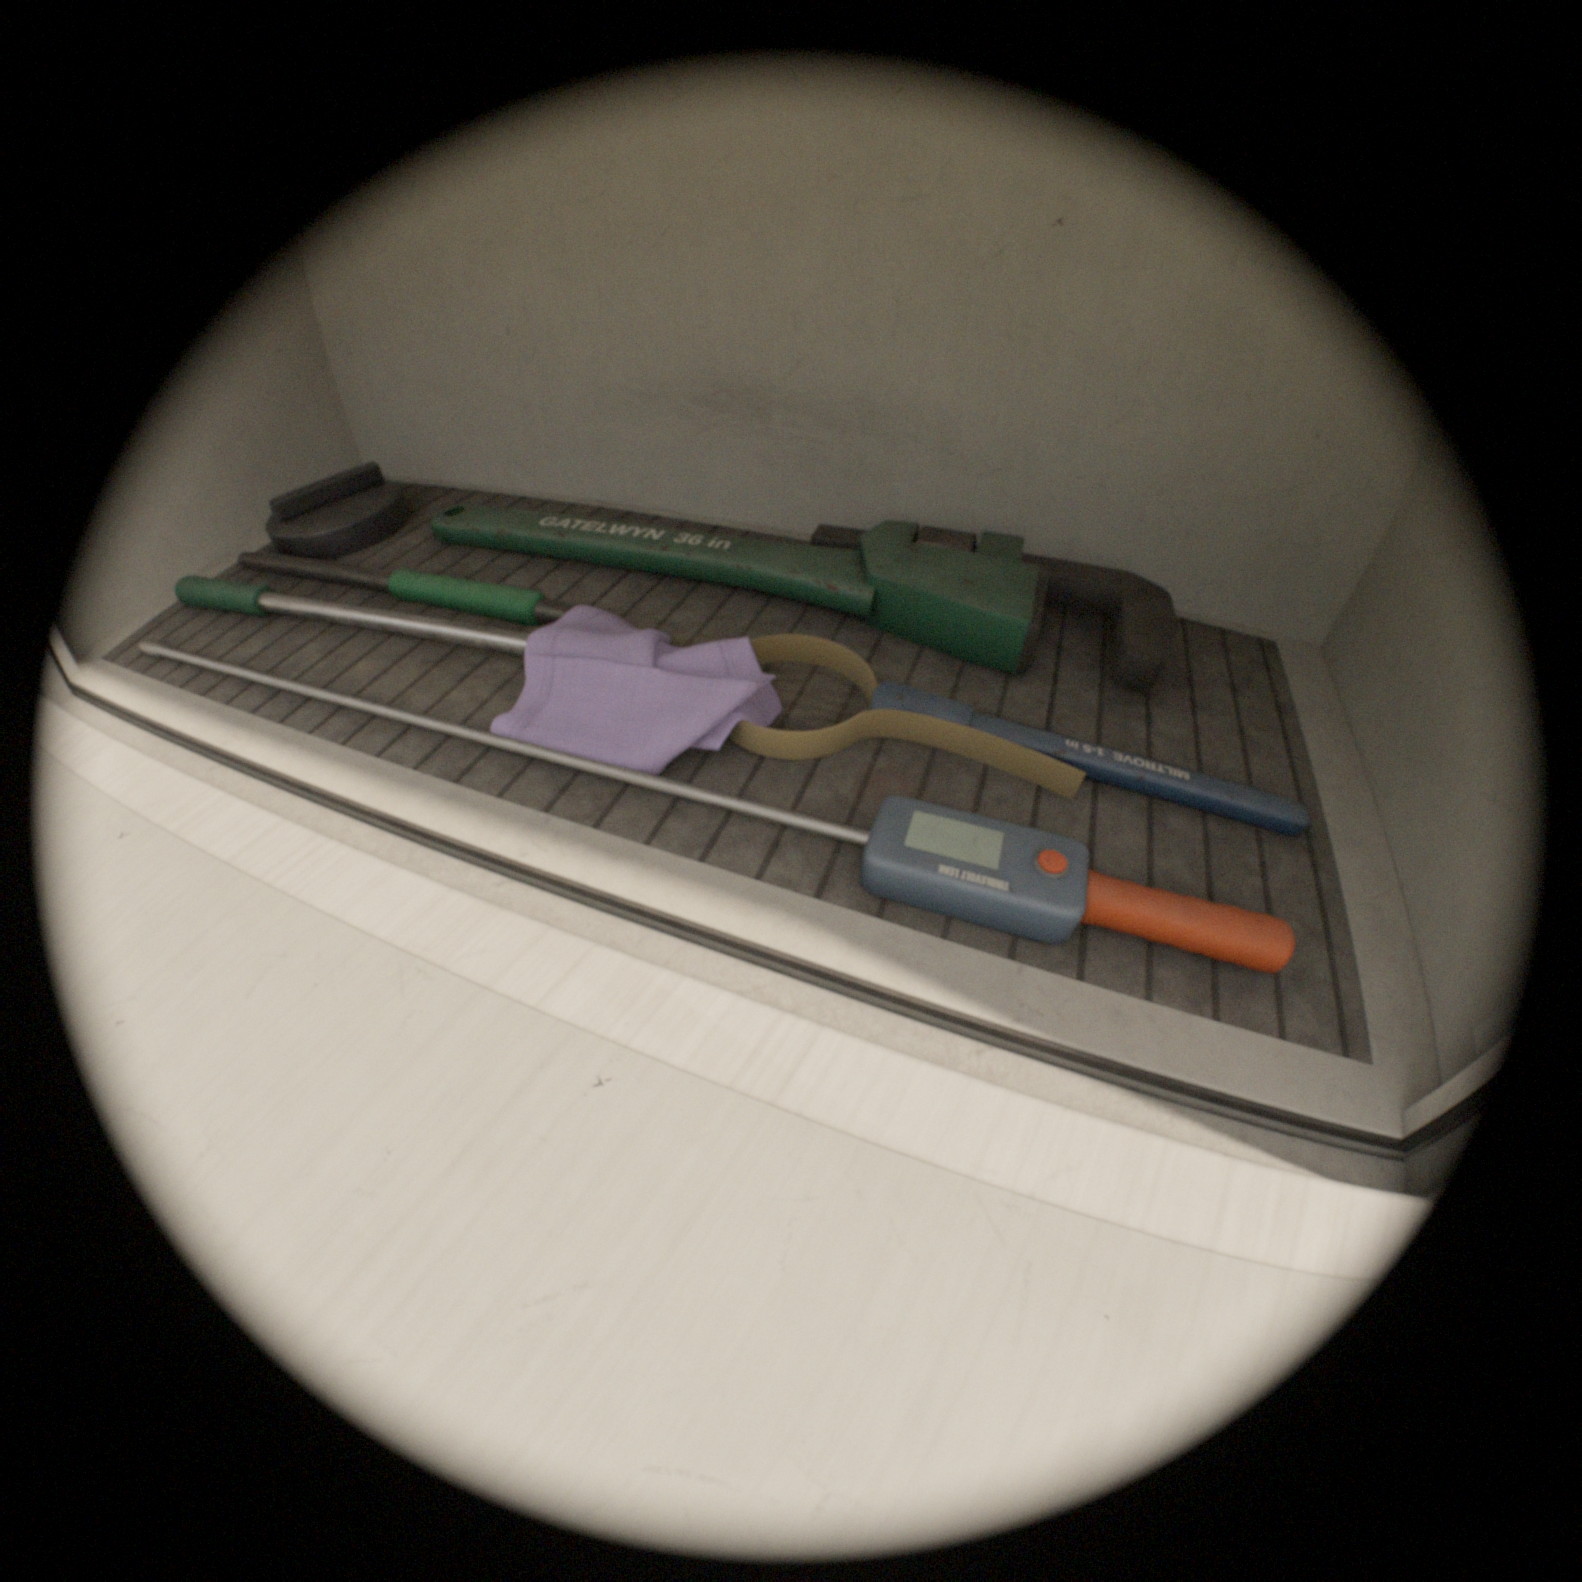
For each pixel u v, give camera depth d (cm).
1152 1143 29.2
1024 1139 29.5
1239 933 35.1
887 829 39.8
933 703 49.4
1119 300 49.3
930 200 48.8
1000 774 48.3
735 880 41.5
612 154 52.9
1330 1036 34.1
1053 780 46.5
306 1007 32.9
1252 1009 35.4
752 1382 22.9
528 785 46.9
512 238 61.4
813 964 37.7
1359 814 46.0
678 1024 33.3
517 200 58.3
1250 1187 27.6
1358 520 53.0
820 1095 31.0
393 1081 30.5
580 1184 27.8
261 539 77.0
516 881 43.6
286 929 36.2
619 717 48.2
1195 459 55.6
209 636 61.2
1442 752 39.9
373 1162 27.9
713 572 63.6
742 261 57.1
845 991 38.9
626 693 48.5
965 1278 25.5
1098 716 53.0
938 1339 23.9
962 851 38.6
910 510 69.1
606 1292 24.9
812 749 48.0
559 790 46.5
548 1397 22.2
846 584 58.8
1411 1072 32.3
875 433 64.7
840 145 47.7
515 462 81.7
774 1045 32.6
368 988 33.9
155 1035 31.1
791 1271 25.7
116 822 41.5
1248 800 44.0
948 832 39.6
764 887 41.1
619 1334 23.9
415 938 36.4
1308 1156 31.4
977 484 64.7
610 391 70.8
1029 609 53.1
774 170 50.7
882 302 56.0
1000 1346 23.7
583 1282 25.1
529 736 48.6
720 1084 31.3
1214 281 45.4
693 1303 24.8
